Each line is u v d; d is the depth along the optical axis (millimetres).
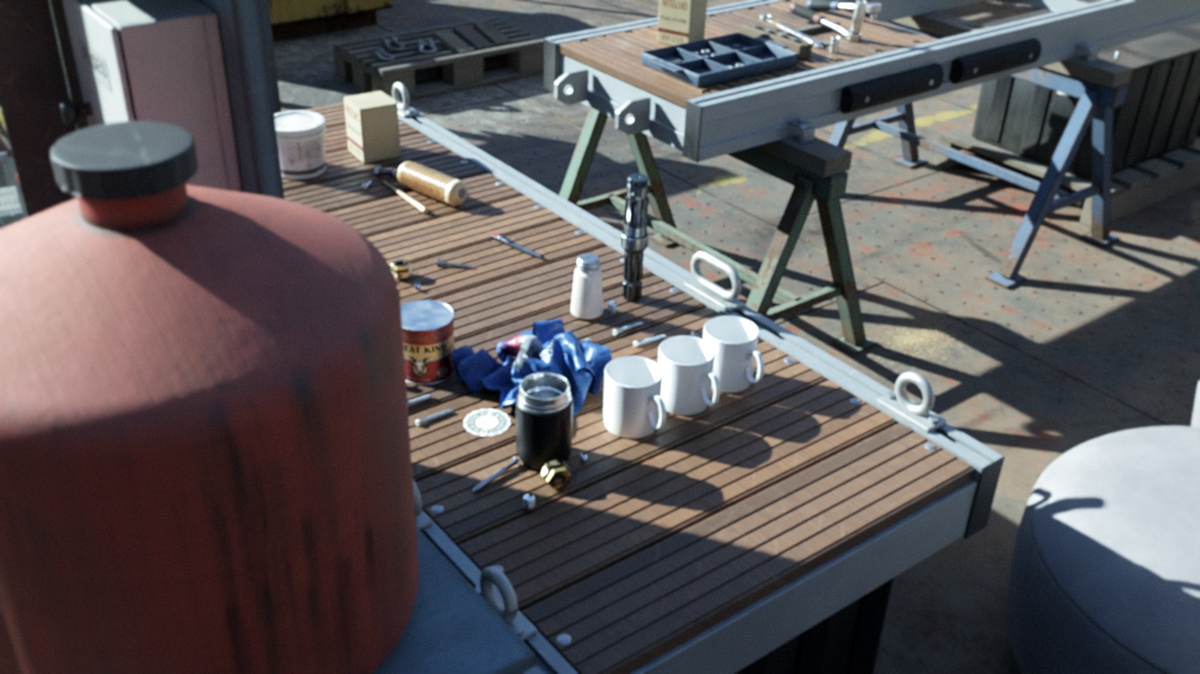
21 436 584
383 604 762
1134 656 1739
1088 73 3291
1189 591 1752
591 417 1733
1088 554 1852
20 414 585
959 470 1646
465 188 2359
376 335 682
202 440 601
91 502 601
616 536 1502
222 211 692
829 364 1888
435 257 2170
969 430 2792
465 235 2255
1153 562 1804
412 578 813
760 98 2609
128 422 587
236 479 622
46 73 988
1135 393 2957
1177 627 1717
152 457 594
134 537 617
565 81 2775
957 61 2989
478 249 2204
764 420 1739
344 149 2630
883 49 2913
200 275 643
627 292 2038
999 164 4100
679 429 1713
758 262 3532
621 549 1480
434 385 1795
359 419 677
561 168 4127
